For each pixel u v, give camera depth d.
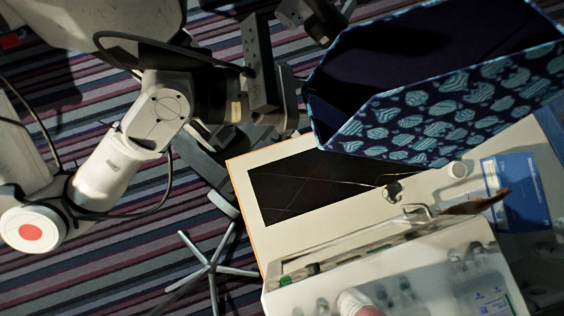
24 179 0.401
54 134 1.720
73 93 1.764
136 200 1.657
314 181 0.938
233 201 1.456
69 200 0.424
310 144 0.961
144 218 1.641
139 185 1.672
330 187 0.935
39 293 1.569
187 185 1.674
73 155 1.699
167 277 1.588
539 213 0.861
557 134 0.924
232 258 1.607
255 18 0.360
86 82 1.777
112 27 0.431
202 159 1.528
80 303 1.562
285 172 0.942
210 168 1.520
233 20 1.855
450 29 0.458
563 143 0.916
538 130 0.975
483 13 0.443
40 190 0.426
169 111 0.375
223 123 0.443
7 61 1.798
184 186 1.673
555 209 0.930
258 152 0.956
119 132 0.370
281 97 0.461
